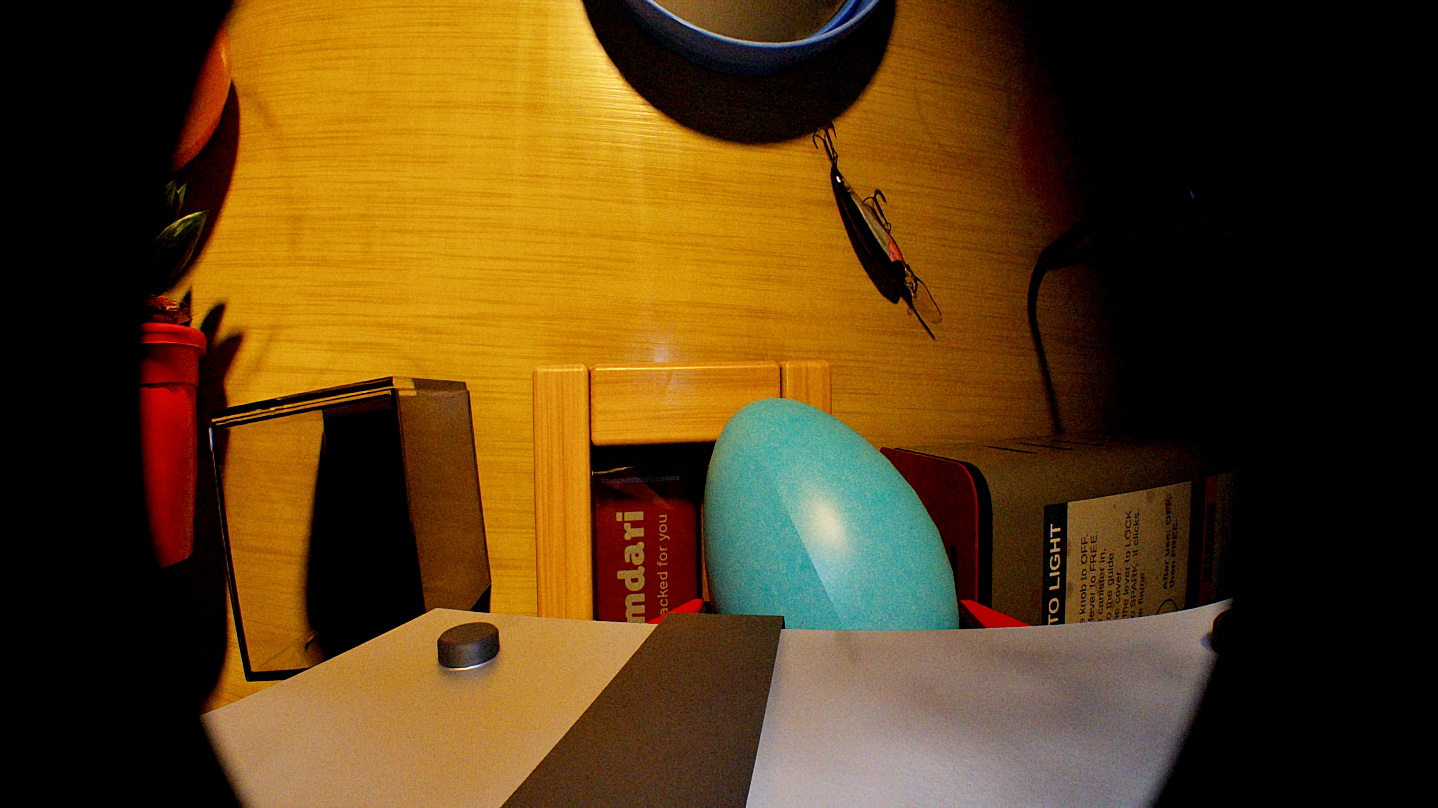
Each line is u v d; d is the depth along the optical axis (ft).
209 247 0.719
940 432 0.872
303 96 0.739
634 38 0.806
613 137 0.802
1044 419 0.900
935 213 0.871
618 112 0.803
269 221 0.733
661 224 0.812
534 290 0.788
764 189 0.833
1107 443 0.671
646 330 0.809
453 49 0.770
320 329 0.746
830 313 0.847
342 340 0.751
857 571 0.318
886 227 0.859
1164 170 0.945
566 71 0.793
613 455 0.675
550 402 0.581
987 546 0.737
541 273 0.789
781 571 0.332
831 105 0.847
